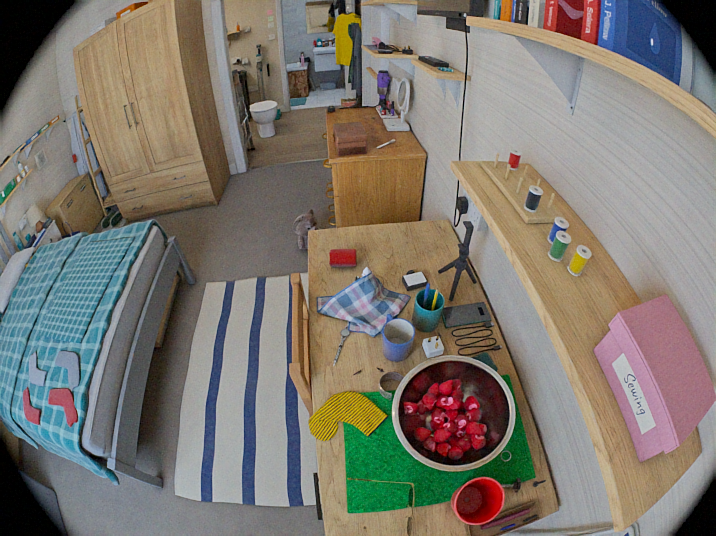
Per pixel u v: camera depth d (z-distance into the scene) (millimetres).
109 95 1623
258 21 3314
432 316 836
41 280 1217
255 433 1345
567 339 339
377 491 593
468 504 553
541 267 425
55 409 745
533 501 533
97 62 1354
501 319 912
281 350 1676
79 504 805
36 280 1222
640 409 230
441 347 825
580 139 471
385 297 966
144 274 1427
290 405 1457
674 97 120
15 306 1051
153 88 1736
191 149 2209
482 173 611
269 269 2103
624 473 209
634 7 133
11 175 1236
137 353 1219
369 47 1479
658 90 135
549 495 544
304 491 1160
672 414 180
